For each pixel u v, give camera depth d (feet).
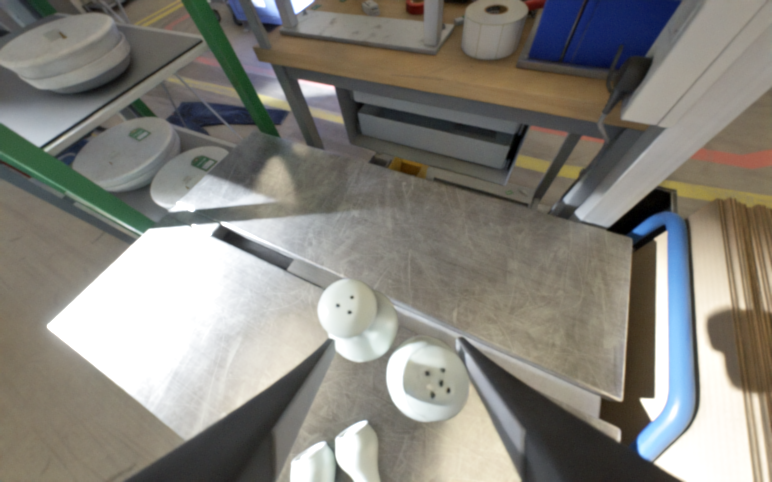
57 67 1.522
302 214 1.829
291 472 1.024
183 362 1.400
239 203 1.936
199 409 1.281
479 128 2.652
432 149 2.532
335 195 1.888
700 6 0.811
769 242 1.125
